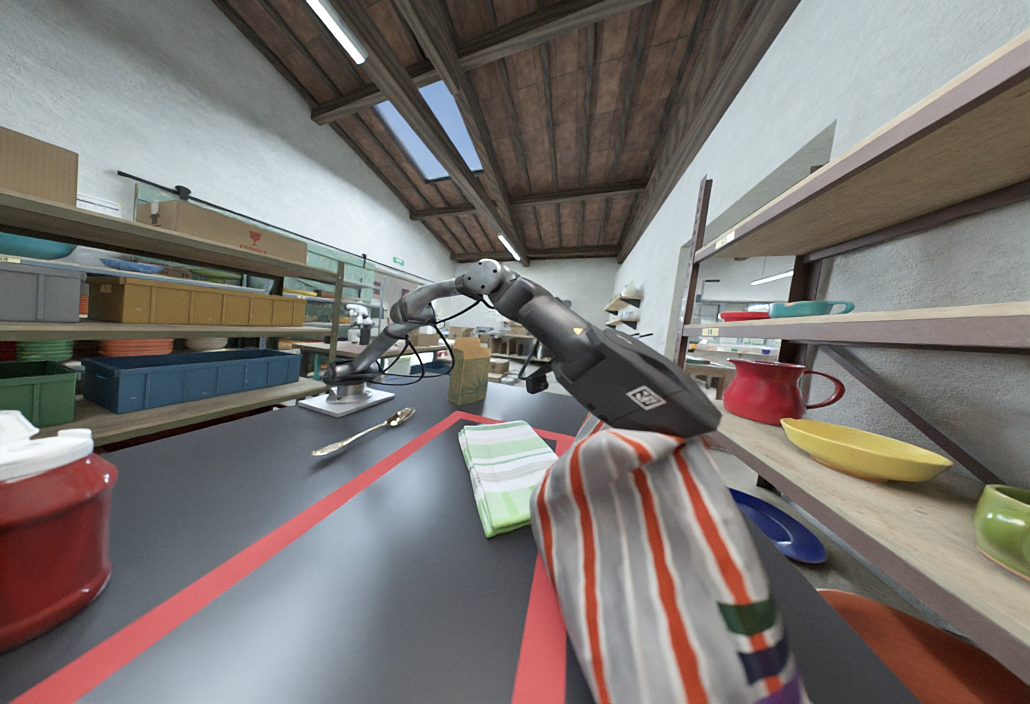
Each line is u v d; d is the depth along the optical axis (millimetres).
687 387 156
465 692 134
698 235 723
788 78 820
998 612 164
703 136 1631
